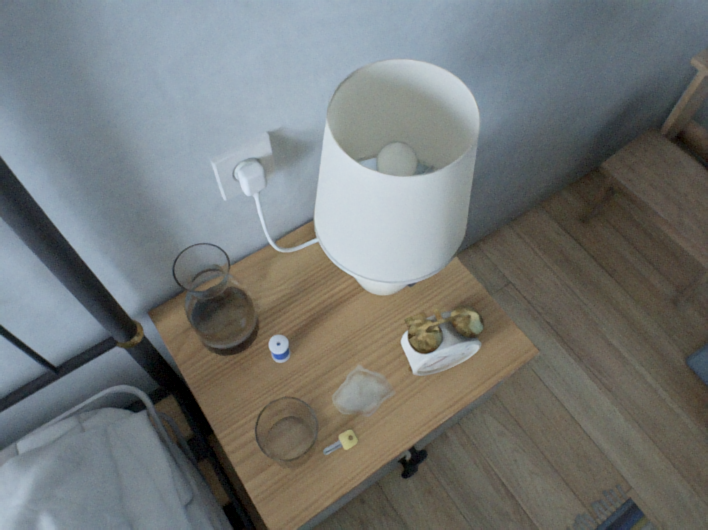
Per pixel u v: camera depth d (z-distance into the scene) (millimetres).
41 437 851
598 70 1244
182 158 717
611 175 1468
